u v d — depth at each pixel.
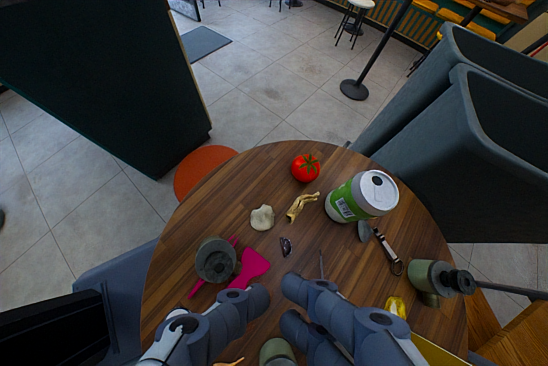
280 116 1.344
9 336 0.312
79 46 0.409
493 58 0.413
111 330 0.544
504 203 0.285
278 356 0.181
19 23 0.306
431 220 0.304
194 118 0.963
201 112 0.975
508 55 0.391
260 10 2.118
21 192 0.968
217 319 0.065
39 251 0.843
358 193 0.200
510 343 0.426
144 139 0.788
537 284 0.924
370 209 0.194
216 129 1.255
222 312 0.069
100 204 0.980
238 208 0.292
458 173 0.295
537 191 0.231
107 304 0.576
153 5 0.479
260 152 0.340
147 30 0.515
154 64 0.607
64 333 0.409
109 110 0.584
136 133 0.734
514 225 0.316
